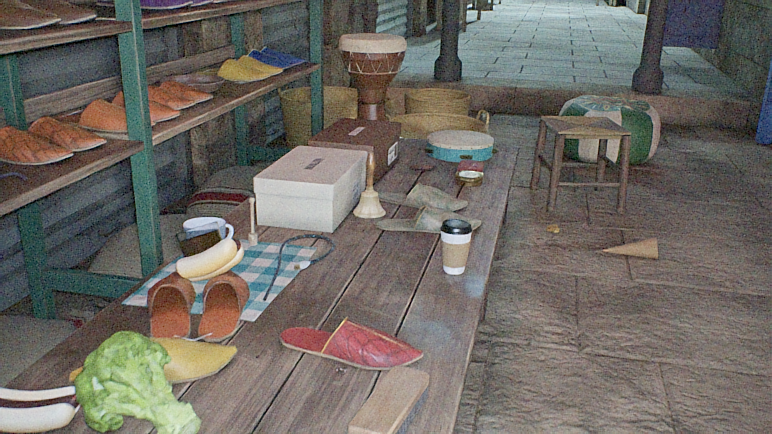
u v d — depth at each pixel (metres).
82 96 1.806
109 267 1.804
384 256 1.598
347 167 1.819
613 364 1.673
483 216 1.855
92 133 1.448
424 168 2.226
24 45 1.136
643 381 1.609
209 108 1.818
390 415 0.983
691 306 1.961
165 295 1.375
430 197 1.884
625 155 2.585
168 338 1.149
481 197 1.999
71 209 2.124
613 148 3.154
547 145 3.579
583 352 1.729
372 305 1.376
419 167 2.227
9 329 1.402
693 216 2.645
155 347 0.998
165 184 2.627
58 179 1.250
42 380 1.115
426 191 1.899
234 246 1.389
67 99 1.751
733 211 2.708
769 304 1.983
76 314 1.610
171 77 2.088
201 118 1.740
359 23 4.554
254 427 1.024
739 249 2.354
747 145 3.675
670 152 3.506
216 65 2.479
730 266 2.222
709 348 1.751
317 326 1.294
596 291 2.035
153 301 1.297
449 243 1.483
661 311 1.929
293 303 1.376
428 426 1.029
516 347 1.734
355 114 2.972
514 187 2.923
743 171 3.222
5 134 1.341
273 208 1.737
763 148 3.624
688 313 1.922
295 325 1.296
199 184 2.760
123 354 0.953
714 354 1.725
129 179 2.408
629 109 3.172
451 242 1.481
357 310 1.355
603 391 1.568
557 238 2.408
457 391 1.113
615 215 2.636
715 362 1.691
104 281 1.653
